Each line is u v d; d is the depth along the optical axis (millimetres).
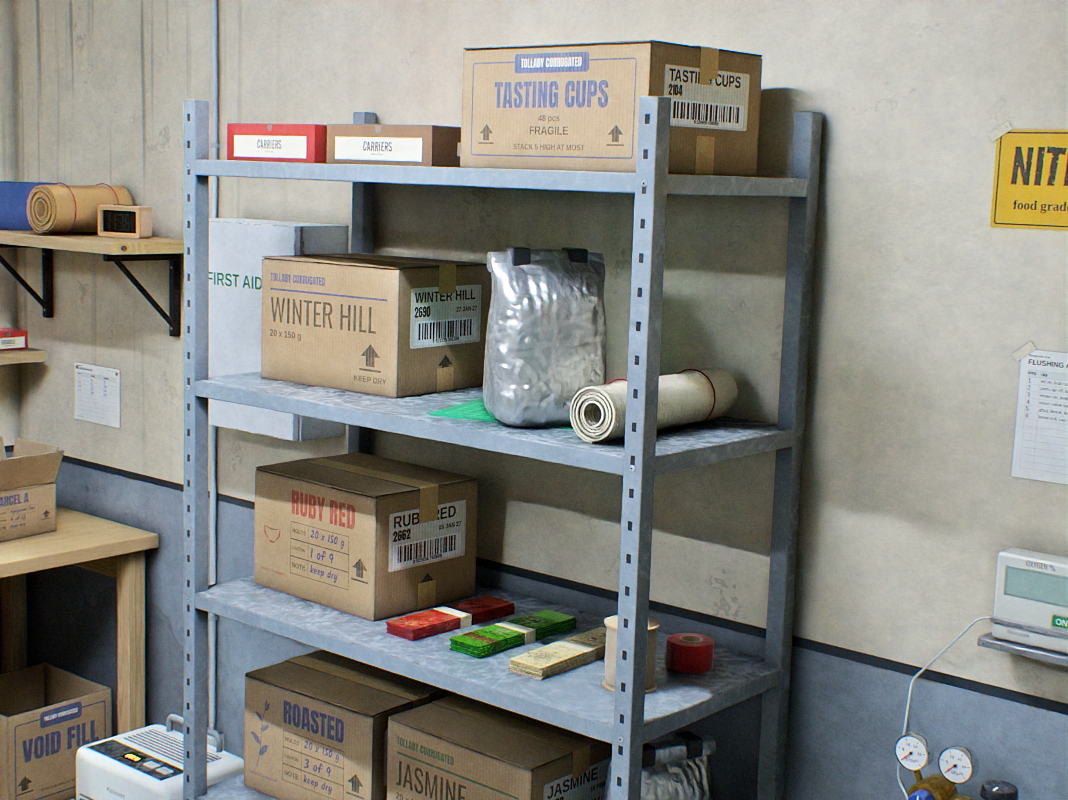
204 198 2929
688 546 2835
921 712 2558
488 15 3036
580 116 2426
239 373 3393
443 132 2636
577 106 2428
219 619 3758
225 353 3419
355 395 2837
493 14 3028
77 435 4087
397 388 2814
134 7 3767
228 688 3760
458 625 2841
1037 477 2392
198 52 3624
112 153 3877
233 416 3420
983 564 2465
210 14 3584
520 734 2820
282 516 3026
